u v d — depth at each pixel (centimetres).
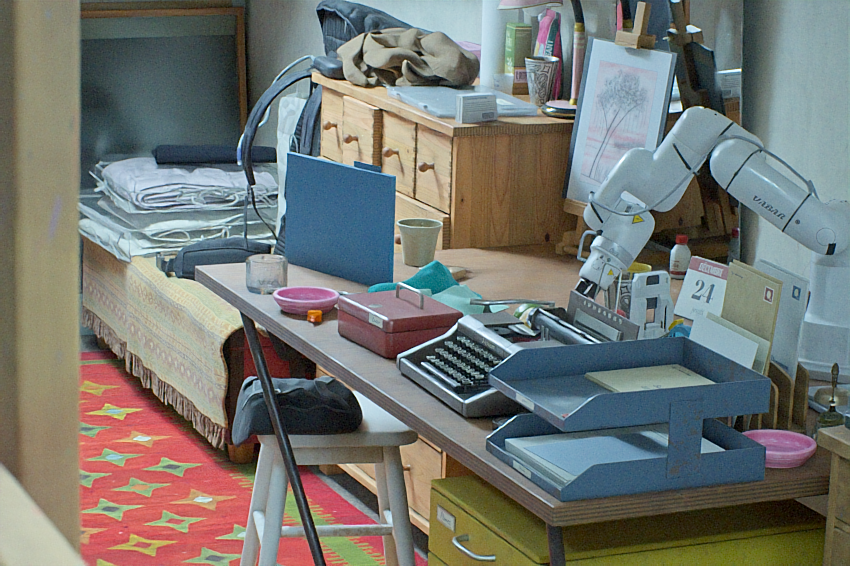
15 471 91.0
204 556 524.5
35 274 89.1
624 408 338.1
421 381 392.3
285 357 579.0
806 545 371.9
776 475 352.7
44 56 87.3
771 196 397.1
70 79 87.9
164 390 653.9
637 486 342.0
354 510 558.6
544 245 506.1
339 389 472.6
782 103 455.9
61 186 88.7
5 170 89.1
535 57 525.1
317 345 419.0
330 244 471.5
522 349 359.2
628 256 416.7
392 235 458.6
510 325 407.1
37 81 87.4
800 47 448.7
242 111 730.9
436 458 519.2
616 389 353.9
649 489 342.9
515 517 369.9
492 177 503.8
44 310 89.6
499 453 356.3
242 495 567.1
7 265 89.8
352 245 466.6
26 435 90.4
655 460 342.2
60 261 89.4
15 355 89.8
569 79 537.0
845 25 434.2
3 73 88.5
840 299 407.8
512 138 503.6
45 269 89.2
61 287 89.6
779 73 456.1
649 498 341.5
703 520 371.0
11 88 87.5
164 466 587.0
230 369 582.2
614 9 512.6
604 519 339.3
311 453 472.4
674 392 340.8
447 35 543.2
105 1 714.3
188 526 543.7
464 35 587.0
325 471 585.7
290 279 468.2
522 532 363.1
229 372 582.9
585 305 396.1
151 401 642.8
